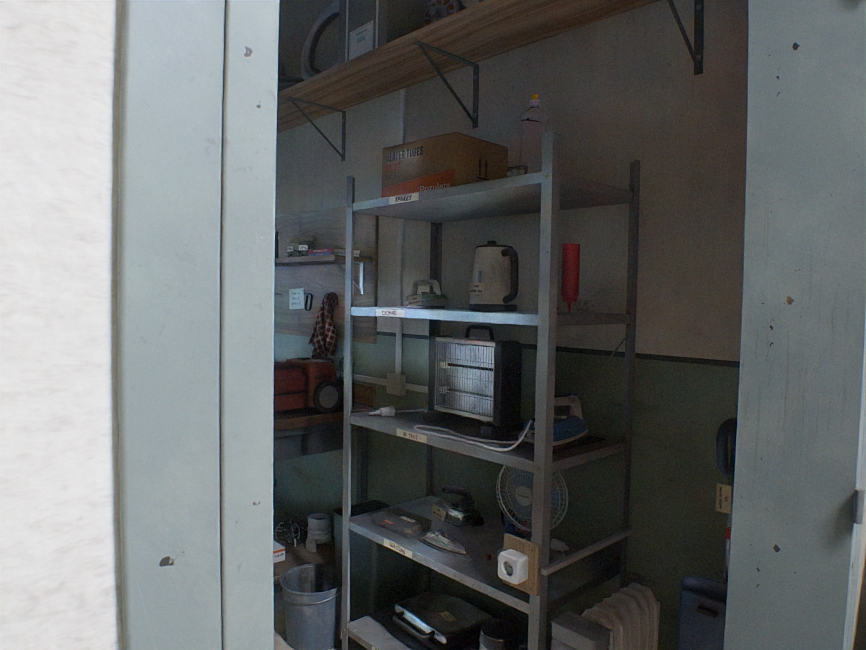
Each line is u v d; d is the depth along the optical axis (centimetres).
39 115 18.8
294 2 344.4
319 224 323.5
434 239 261.2
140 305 20.6
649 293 193.4
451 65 245.4
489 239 241.5
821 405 93.7
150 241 20.7
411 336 275.6
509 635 193.6
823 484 93.5
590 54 207.1
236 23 22.4
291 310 345.0
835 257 92.1
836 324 92.1
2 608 18.6
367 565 255.3
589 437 198.8
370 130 295.1
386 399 289.0
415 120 271.7
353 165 305.3
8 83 18.2
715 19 176.3
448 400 226.5
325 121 322.7
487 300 193.7
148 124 20.5
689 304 184.1
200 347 22.1
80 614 20.1
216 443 22.6
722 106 175.7
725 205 175.8
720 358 177.5
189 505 22.0
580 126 210.6
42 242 19.0
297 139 343.0
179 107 21.1
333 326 308.7
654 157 191.3
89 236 19.9
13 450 18.7
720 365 177.6
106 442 20.6
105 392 20.5
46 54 18.8
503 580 175.3
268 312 23.8
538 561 166.7
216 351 22.5
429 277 266.6
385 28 234.6
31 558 19.1
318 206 328.3
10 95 18.2
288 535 306.0
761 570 100.3
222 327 22.6
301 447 275.2
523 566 167.3
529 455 176.5
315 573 263.5
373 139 293.5
